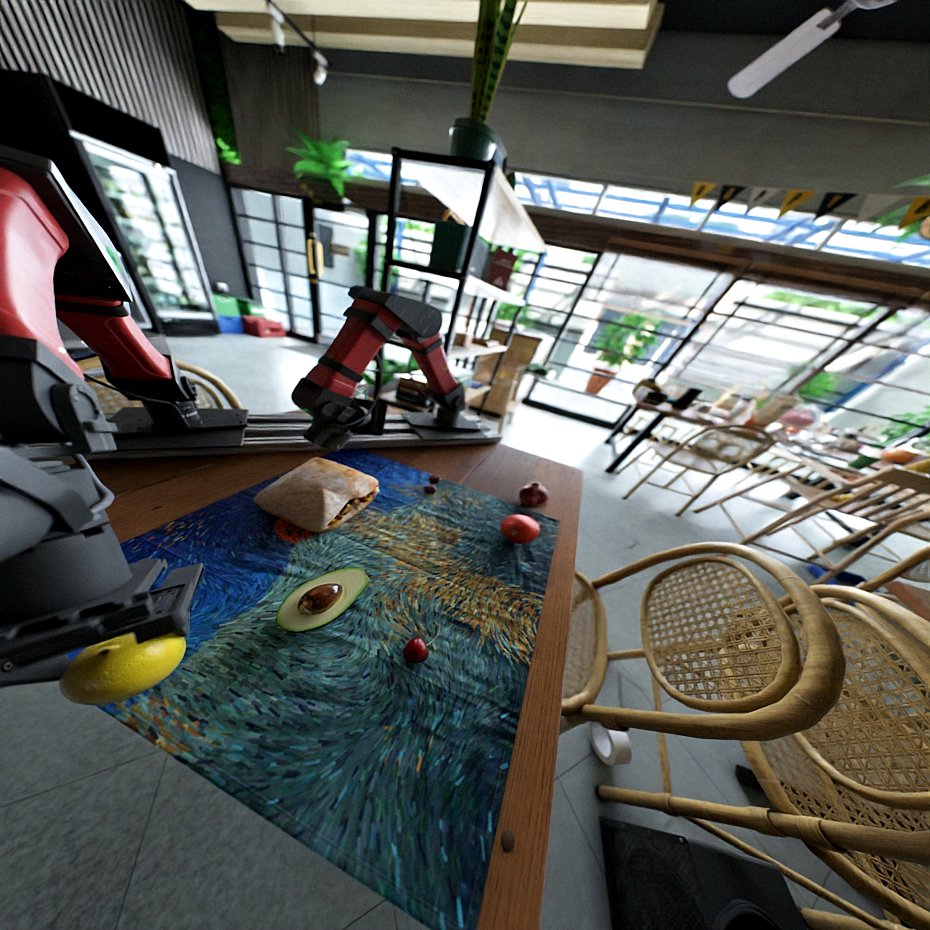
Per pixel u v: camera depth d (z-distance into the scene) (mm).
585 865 589
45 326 183
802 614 361
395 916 499
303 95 2583
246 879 501
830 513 2254
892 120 1716
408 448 702
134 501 401
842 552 1972
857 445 1958
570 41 1729
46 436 158
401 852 195
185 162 2939
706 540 1753
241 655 272
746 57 1771
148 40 2418
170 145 2800
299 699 253
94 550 174
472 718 266
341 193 2918
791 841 681
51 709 625
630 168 2195
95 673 196
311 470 458
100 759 580
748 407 2130
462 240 1010
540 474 725
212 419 560
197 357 2724
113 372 385
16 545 126
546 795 233
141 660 210
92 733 607
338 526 431
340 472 469
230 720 233
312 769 219
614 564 1397
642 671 965
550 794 234
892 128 1746
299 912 485
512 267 1406
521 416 3195
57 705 632
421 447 721
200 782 581
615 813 662
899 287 2029
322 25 2038
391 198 927
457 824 210
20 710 615
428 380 637
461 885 188
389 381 1744
